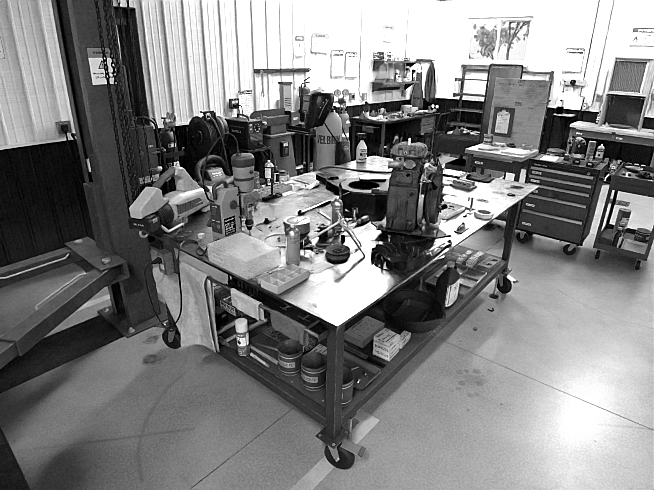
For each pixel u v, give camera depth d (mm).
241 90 5071
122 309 3152
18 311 3119
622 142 6738
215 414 2254
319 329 2491
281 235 2216
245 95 5133
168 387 2433
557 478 1905
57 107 3630
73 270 3749
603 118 6633
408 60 7316
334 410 1807
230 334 2432
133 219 2098
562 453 2033
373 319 2505
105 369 2559
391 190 2134
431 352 2767
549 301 3368
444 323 2593
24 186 3606
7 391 2354
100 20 2172
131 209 2059
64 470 1904
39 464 1926
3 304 3203
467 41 7882
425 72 8221
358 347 2339
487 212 2564
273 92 5477
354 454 2035
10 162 3472
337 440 1873
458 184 3106
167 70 4321
